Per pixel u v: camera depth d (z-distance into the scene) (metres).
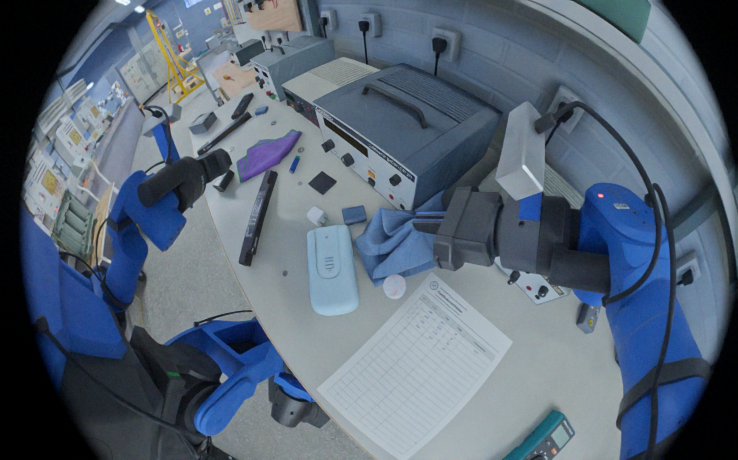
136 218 0.177
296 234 0.442
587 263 0.131
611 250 0.106
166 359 0.173
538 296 0.327
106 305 0.108
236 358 0.307
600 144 0.306
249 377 0.298
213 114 0.658
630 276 0.081
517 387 0.292
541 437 0.208
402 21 0.482
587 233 0.143
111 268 0.168
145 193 0.167
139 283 1.231
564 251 0.152
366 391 0.312
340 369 0.330
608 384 0.241
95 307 0.083
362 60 0.743
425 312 0.368
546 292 0.293
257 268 0.412
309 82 0.553
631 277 0.081
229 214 0.473
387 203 0.466
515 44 0.321
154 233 0.197
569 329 0.325
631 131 0.215
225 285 1.248
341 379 0.322
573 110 0.296
